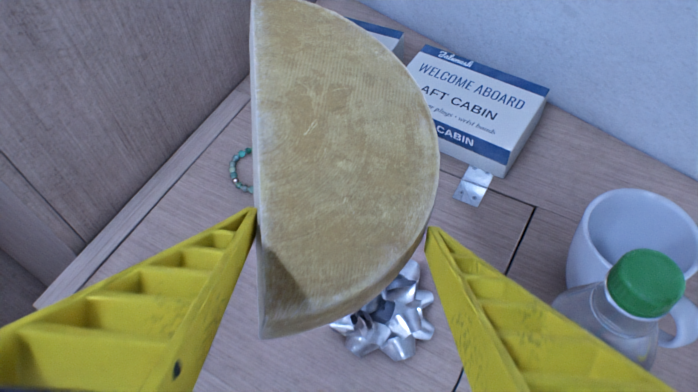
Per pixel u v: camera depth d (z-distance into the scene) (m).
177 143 0.617
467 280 0.145
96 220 0.551
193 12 0.560
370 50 0.216
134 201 0.577
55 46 0.437
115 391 0.099
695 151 0.527
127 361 0.097
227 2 0.601
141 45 0.516
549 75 0.599
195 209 0.565
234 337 0.480
